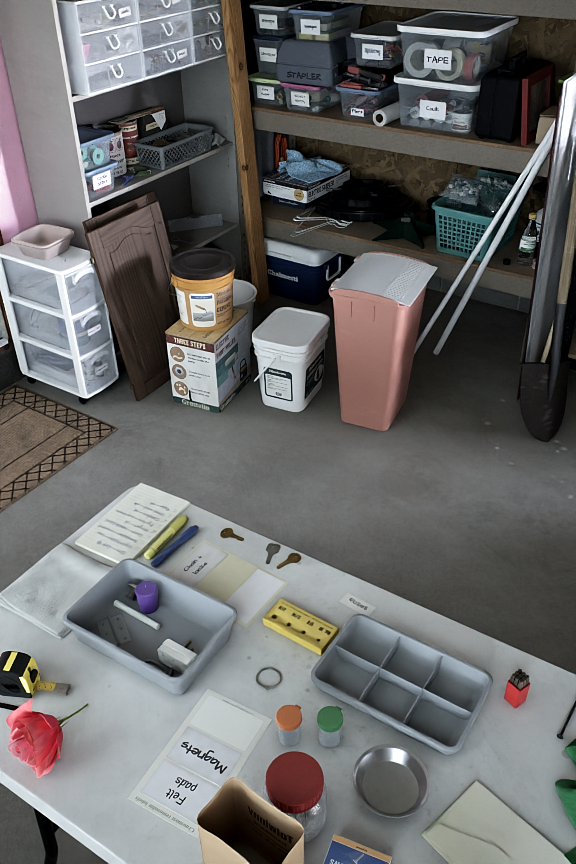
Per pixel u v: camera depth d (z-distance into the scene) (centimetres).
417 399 322.9
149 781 112.0
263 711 121.0
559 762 113.5
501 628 226.5
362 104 342.3
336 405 320.3
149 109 345.3
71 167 294.6
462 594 237.1
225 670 127.3
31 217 318.5
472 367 342.6
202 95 363.0
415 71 309.5
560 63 319.3
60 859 175.7
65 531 262.1
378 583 241.2
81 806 109.3
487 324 374.0
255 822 99.3
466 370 340.7
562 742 116.1
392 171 383.9
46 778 112.7
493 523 262.2
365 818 107.3
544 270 294.7
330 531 260.2
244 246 395.4
